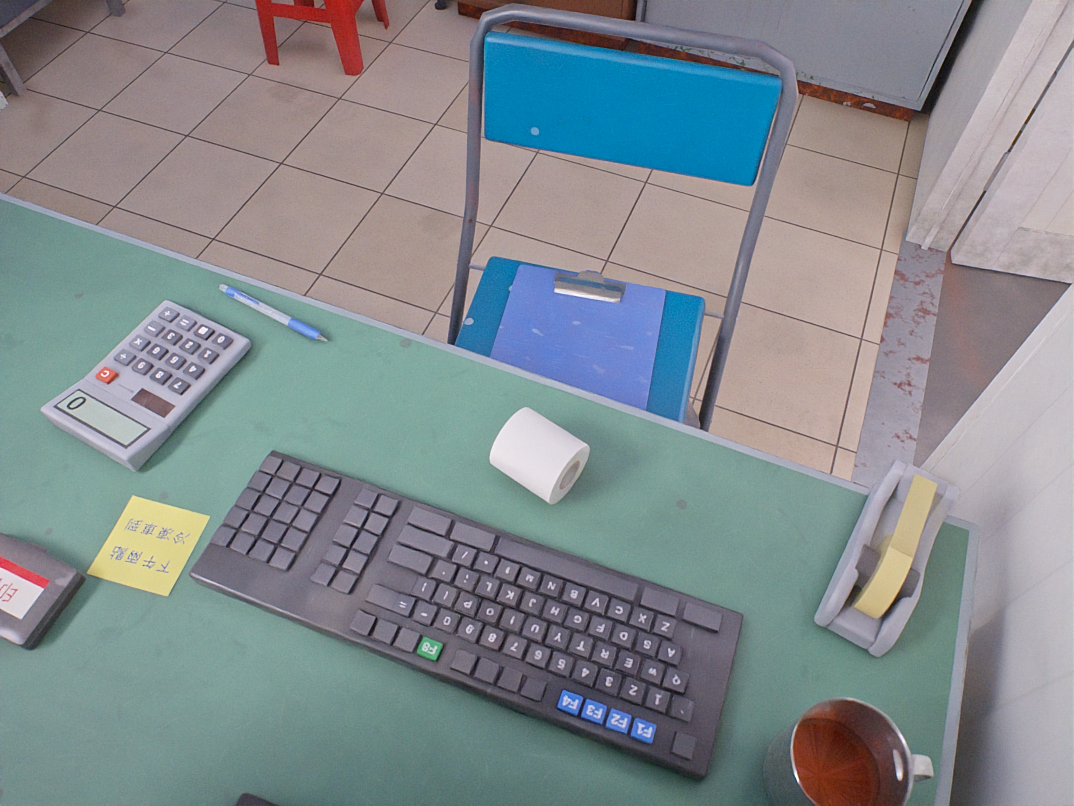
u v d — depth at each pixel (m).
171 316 0.792
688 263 1.879
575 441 0.677
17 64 2.311
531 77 1.088
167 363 0.760
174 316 0.793
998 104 1.591
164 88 2.244
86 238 0.880
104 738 0.590
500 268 1.237
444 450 0.733
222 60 2.320
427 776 0.579
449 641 0.617
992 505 0.839
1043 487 0.733
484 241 1.912
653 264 1.876
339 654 0.628
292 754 0.586
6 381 0.771
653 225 1.949
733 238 1.927
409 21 2.439
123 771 0.577
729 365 1.713
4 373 0.776
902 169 2.078
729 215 1.971
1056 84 1.492
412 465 0.723
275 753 0.586
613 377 1.119
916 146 2.132
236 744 0.589
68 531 0.683
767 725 0.601
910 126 2.180
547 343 1.152
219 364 0.765
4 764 0.578
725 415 1.642
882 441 1.609
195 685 0.613
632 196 2.006
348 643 0.628
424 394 0.767
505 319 1.176
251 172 2.045
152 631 0.636
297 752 0.587
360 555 0.654
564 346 1.149
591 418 0.754
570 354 1.141
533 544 0.669
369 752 0.587
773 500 0.707
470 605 0.631
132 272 0.852
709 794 0.574
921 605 0.654
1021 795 0.586
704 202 1.997
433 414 0.754
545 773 0.581
